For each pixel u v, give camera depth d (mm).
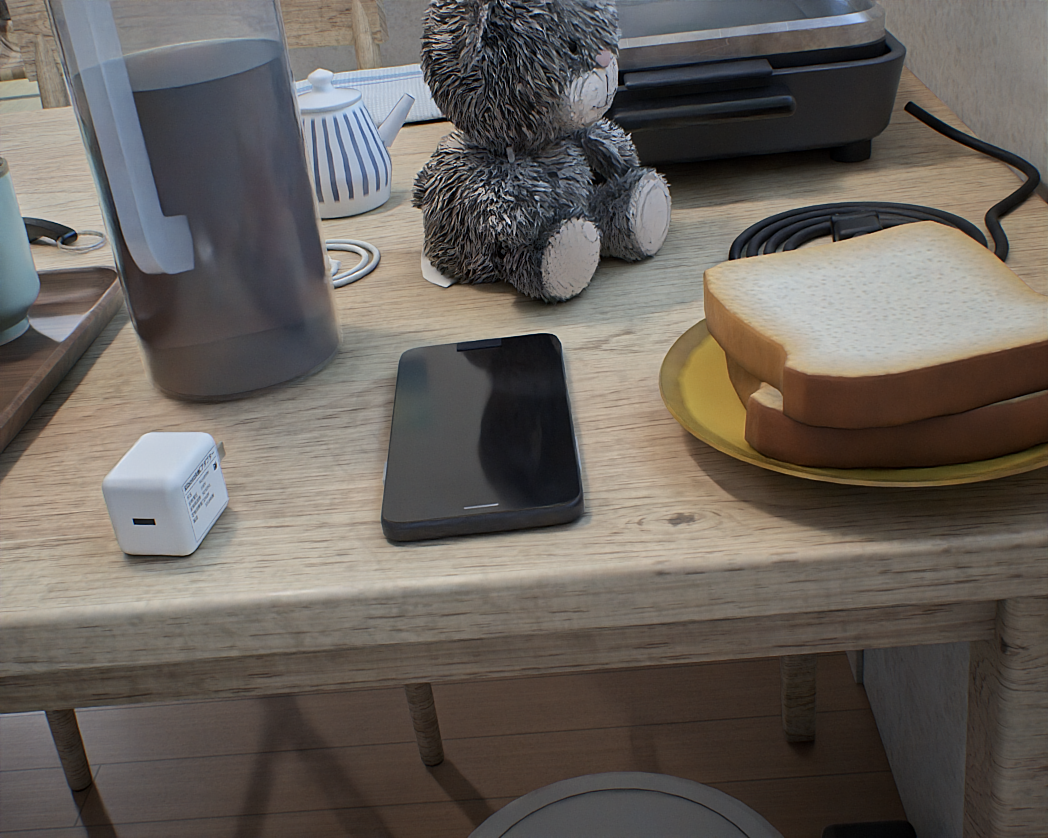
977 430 436
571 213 600
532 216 593
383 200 786
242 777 1381
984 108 801
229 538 472
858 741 1327
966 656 961
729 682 1428
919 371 423
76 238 786
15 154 993
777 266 515
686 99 712
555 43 574
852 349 444
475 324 616
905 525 433
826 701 1384
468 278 656
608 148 654
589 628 441
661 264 656
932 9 898
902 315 472
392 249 718
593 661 516
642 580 430
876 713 1341
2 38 4933
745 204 719
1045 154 702
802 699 1306
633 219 641
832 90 724
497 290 650
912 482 418
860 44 722
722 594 432
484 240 636
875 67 718
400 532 453
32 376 575
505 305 632
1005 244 616
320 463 514
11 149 1008
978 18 797
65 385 607
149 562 464
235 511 489
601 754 1352
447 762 1367
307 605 438
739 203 722
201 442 471
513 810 1178
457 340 603
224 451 503
